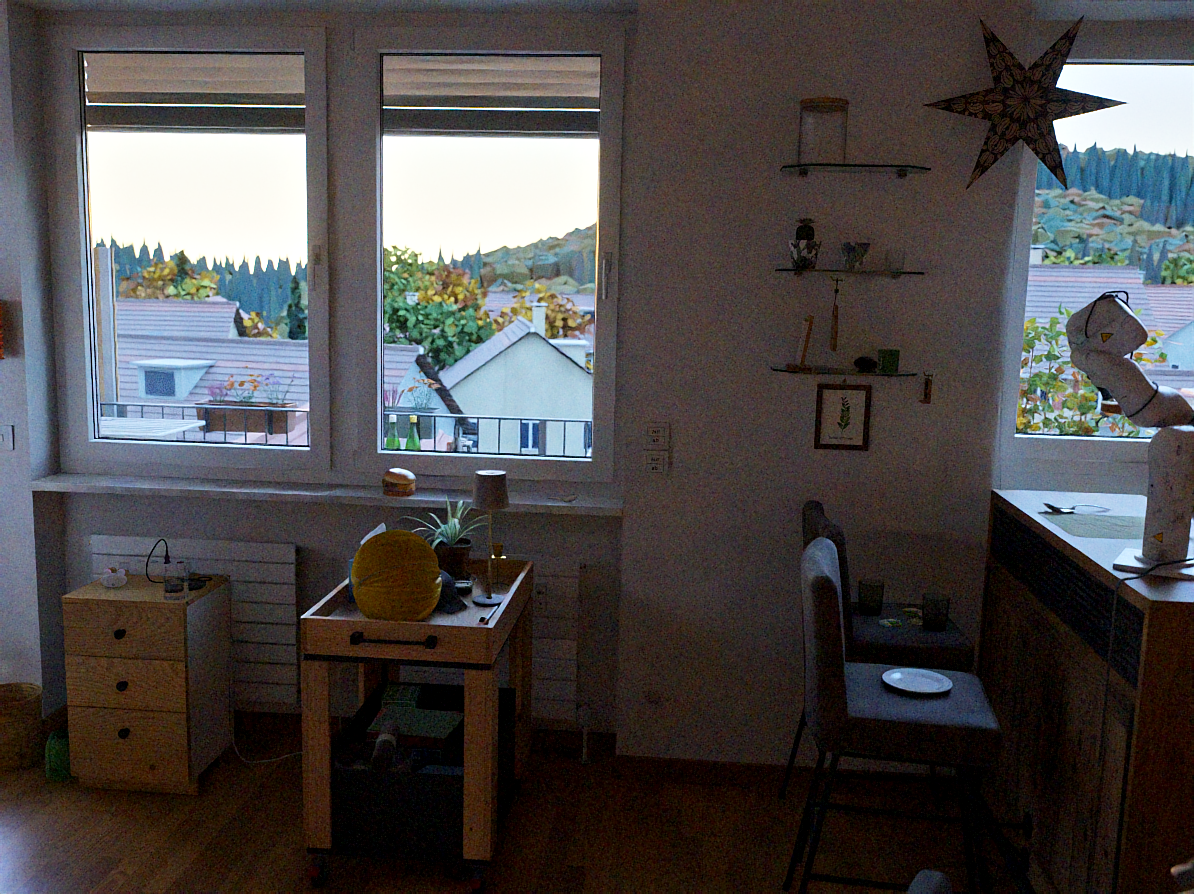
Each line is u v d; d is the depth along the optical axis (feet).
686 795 12.152
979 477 11.673
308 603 13.202
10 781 12.074
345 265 12.562
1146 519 8.360
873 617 11.096
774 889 10.297
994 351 11.470
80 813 11.402
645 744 12.450
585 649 12.968
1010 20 10.988
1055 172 10.765
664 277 11.670
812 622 8.634
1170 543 8.221
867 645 10.439
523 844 11.003
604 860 10.737
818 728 8.678
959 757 8.429
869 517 11.842
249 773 12.416
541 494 12.617
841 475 11.804
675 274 11.655
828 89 11.242
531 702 12.810
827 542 9.550
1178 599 7.507
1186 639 7.496
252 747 13.101
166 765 11.662
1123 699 7.899
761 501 11.924
